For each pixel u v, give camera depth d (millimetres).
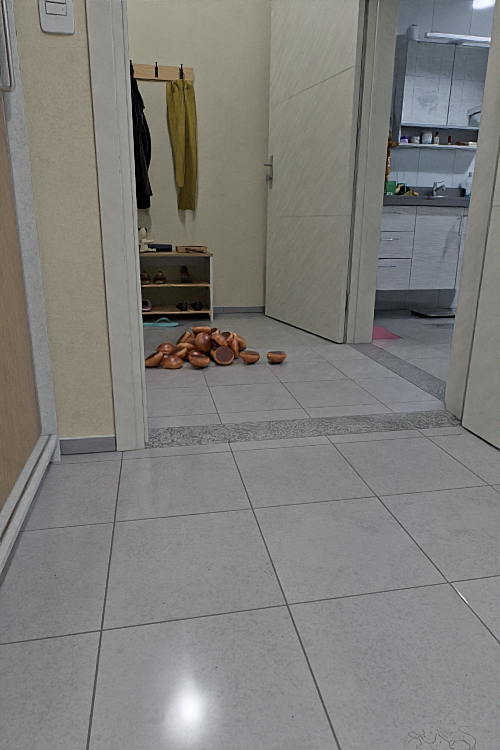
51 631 806
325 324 2924
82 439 1419
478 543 1046
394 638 801
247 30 3297
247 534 1067
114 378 1387
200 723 660
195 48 3267
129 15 3144
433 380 2169
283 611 854
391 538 1060
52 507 1159
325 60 2657
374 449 1485
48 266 1282
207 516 1131
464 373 1680
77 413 1403
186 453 1443
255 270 3750
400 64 3499
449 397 1792
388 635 807
